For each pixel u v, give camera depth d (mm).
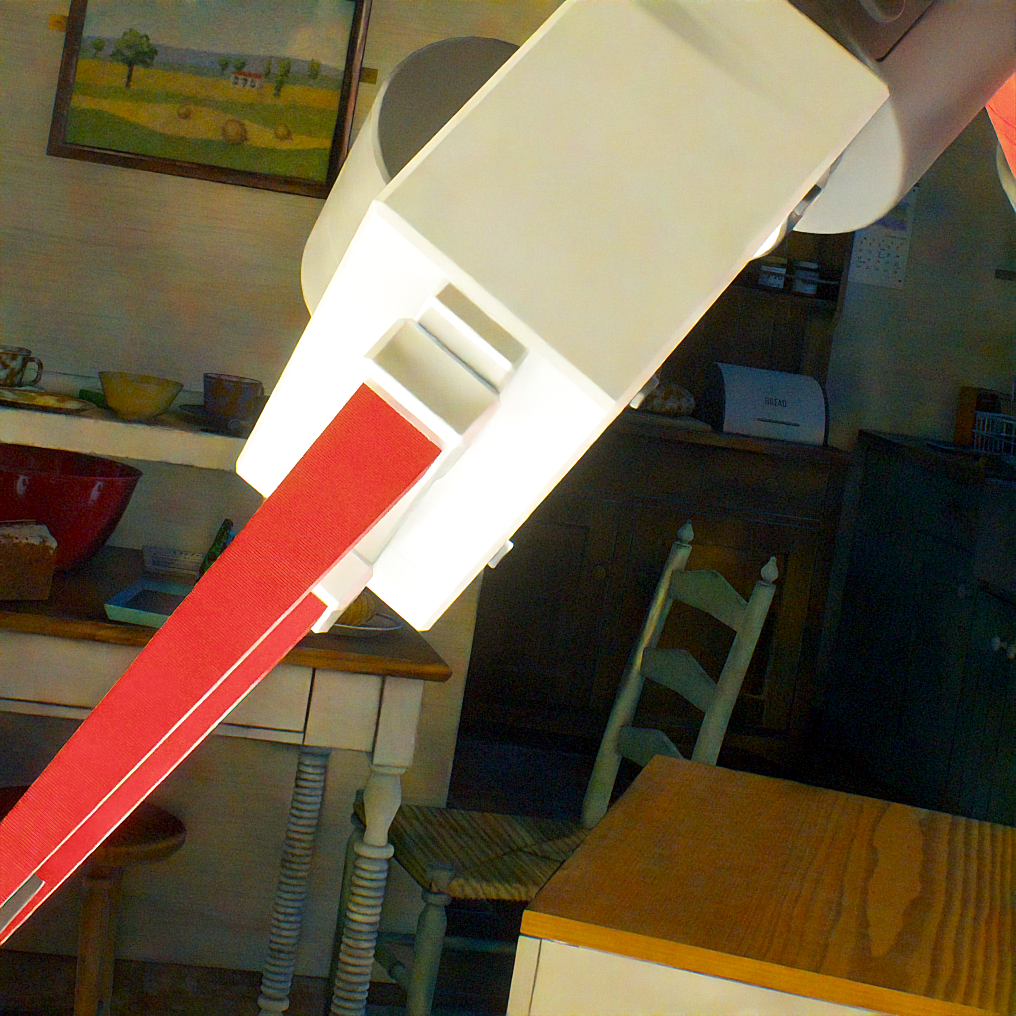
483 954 4868
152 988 4141
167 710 386
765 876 2509
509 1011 2254
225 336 4151
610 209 416
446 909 5135
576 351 405
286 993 4124
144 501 4130
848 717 7184
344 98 4171
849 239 7118
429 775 4241
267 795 4185
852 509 7398
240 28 4139
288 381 474
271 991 4115
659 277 414
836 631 7397
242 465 517
